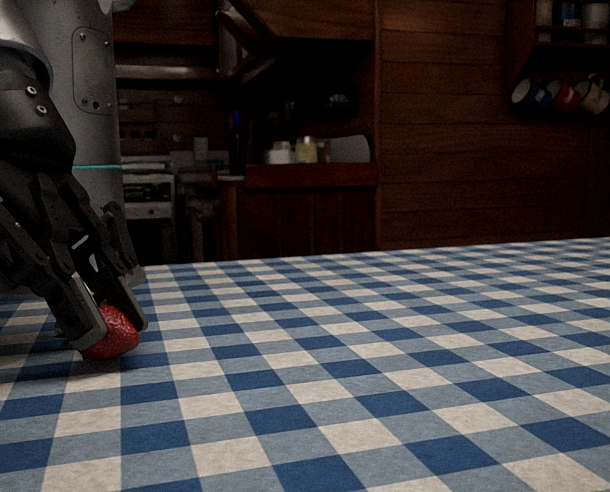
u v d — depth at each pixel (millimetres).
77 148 569
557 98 1855
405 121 1822
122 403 307
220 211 1739
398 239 1869
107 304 386
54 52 549
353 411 291
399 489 220
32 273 330
